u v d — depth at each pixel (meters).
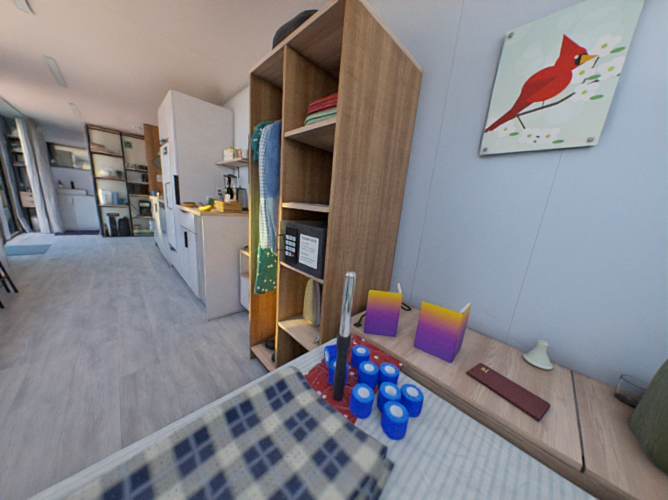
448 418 0.531
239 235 1.892
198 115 2.214
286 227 0.958
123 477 0.345
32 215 4.635
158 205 3.336
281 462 0.397
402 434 0.470
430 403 0.569
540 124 0.711
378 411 0.533
